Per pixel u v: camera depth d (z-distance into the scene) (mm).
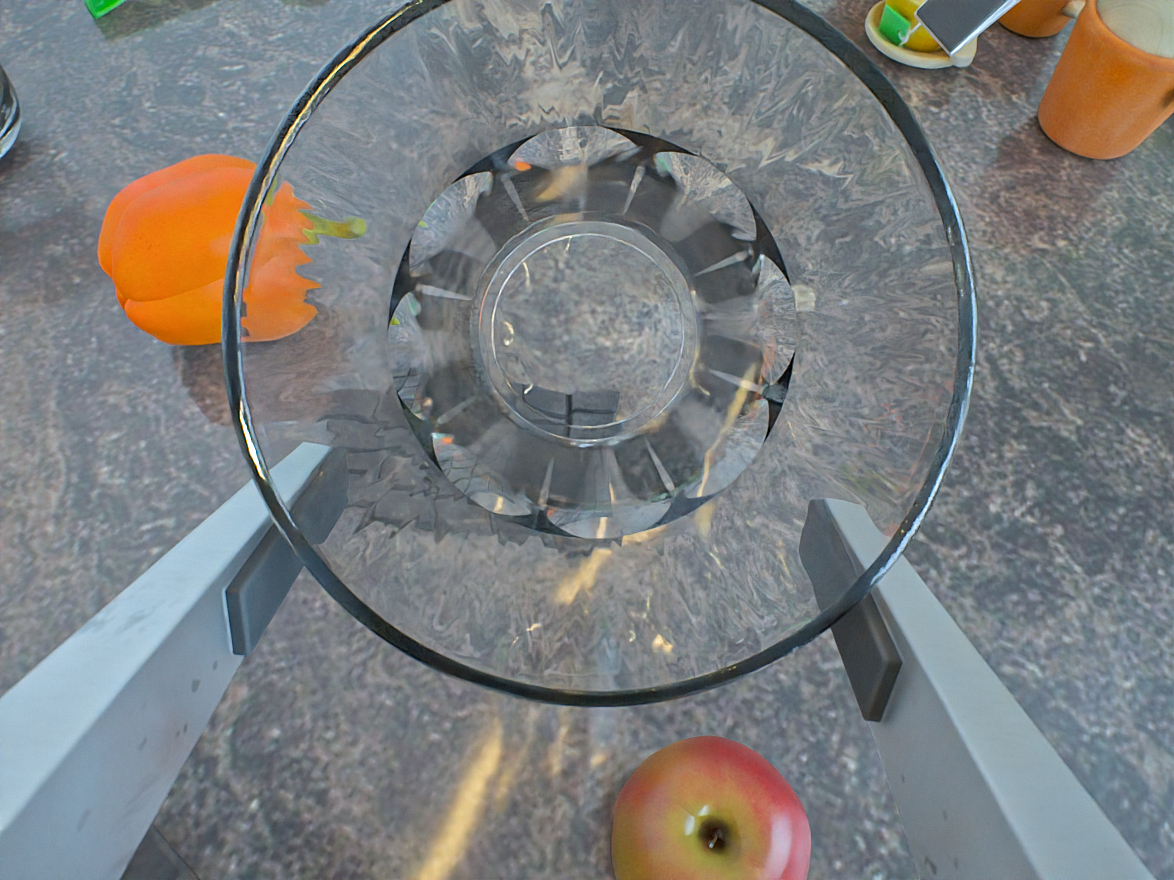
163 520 325
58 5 484
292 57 469
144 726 70
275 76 460
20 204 405
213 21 482
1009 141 457
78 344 365
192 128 437
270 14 488
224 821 273
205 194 313
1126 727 300
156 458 339
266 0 494
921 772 77
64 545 319
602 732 292
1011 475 351
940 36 133
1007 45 501
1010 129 462
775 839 225
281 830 272
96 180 415
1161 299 404
